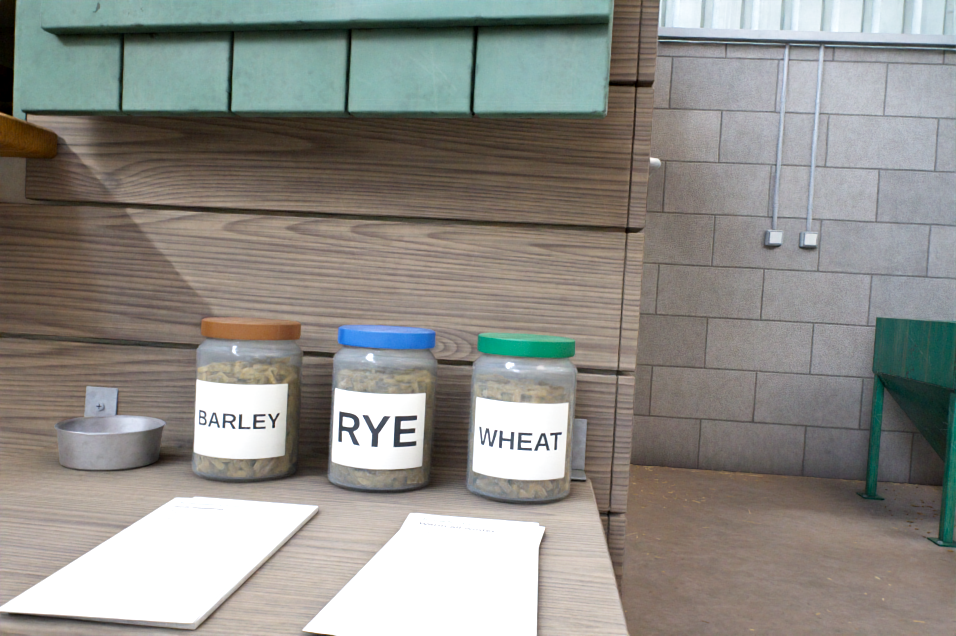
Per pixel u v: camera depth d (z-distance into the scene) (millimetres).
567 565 502
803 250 3657
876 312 3643
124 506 576
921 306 3626
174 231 796
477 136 769
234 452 654
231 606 411
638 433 3750
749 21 3957
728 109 3658
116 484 634
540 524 588
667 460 3745
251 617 399
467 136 769
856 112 3614
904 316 3634
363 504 616
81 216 803
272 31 679
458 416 781
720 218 3680
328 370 790
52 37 727
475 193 771
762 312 3683
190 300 798
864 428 3668
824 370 3671
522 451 634
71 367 811
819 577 2319
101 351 807
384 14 637
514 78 634
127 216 799
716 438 3723
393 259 780
